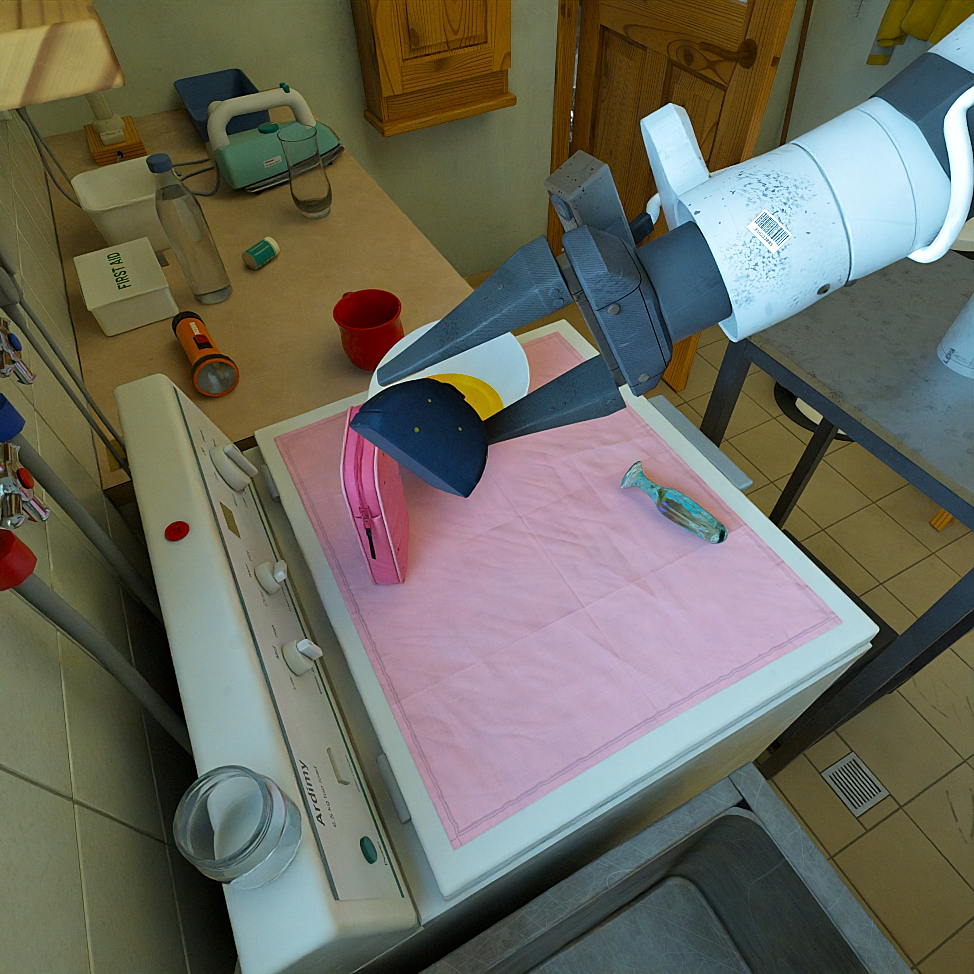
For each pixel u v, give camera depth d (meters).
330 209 1.266
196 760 0.453
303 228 1.223
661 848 0.571
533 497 0.750
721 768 0.807
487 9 1.676
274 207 1.279
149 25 1.488
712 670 0.610
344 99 1.793
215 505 0.623
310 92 1.741
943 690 1.517
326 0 1.615
